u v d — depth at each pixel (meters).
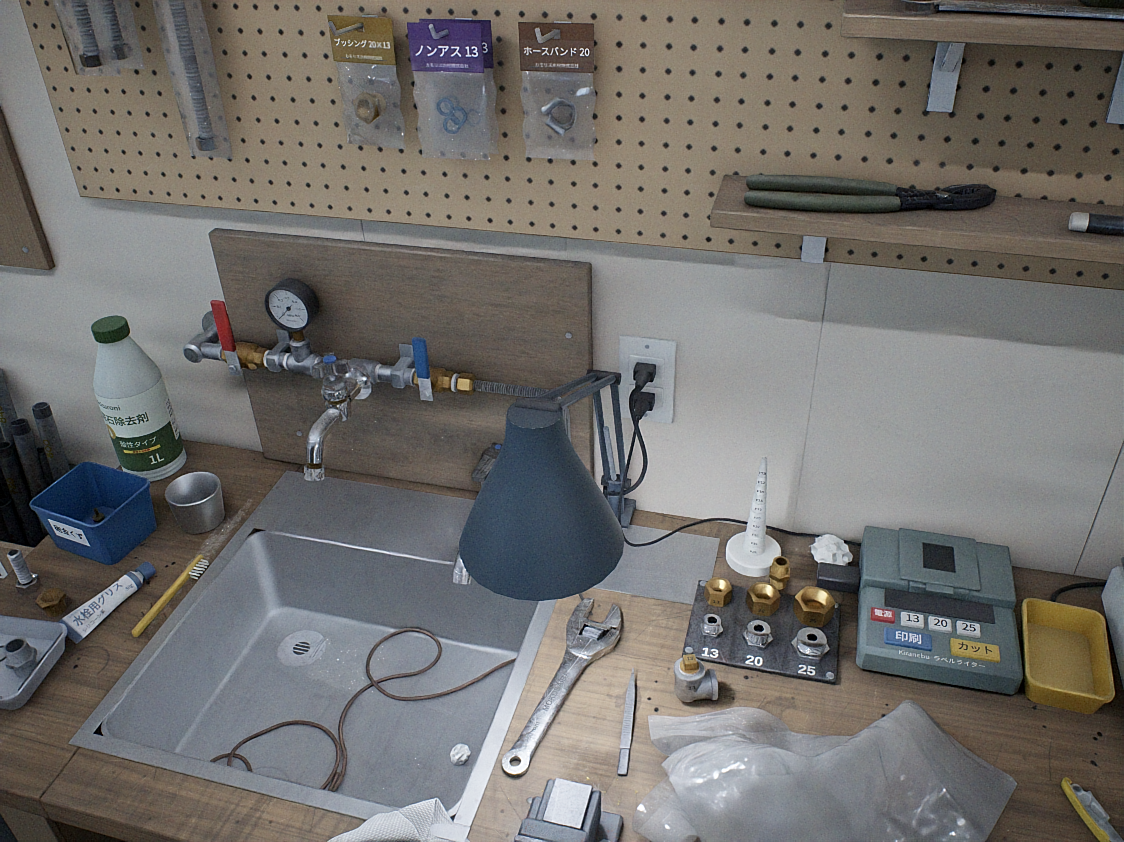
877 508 1.222
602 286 1.147
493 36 0.988
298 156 1.128
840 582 1.156
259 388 1.340
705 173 1.011
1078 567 1.192
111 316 1.298
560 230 1.093
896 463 1.177
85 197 1.275
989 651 1.029
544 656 1.099
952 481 1.171
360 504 1.327
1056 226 0.881
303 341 1.229
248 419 1.428
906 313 1.065
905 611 1.087
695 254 1.093
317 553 1.283
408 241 1.182
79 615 1.149
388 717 1.209
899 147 0.944
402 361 1.228
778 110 0.955
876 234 0.897
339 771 1.145
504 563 0.847
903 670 1.046
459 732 1.188
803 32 0.908
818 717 1.020
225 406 1.425
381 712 1.215
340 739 1.176
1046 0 0.804
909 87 0.911
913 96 0.914
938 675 1.037
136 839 0.947
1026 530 1.182
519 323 1.166
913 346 1.085
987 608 1.085
